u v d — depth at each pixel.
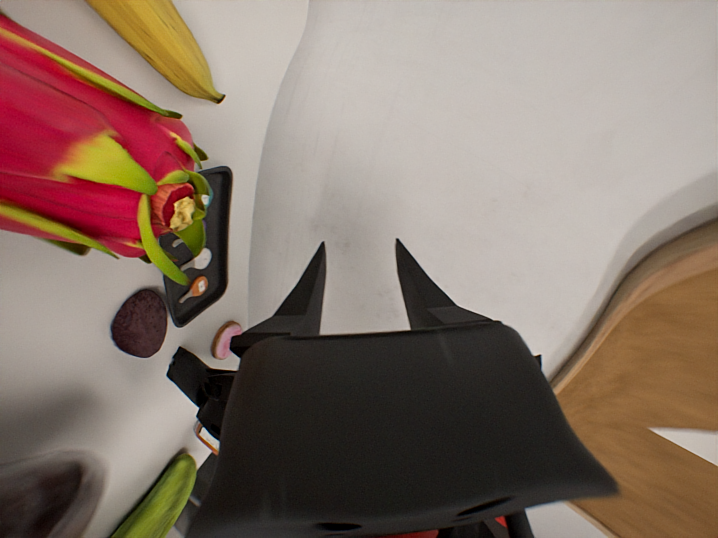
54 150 0.054
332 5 0.190
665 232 0.181
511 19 0.156
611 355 0.239
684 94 0.150
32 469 0.113
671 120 0.155
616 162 0.171
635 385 0.244
